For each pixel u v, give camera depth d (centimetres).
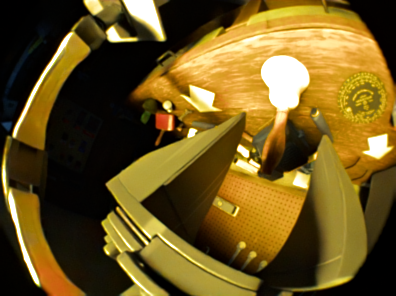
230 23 59.1
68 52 10.8
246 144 56.3
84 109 146.0
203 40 31.5
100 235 138.7
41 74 65.4
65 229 94.0
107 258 102.2
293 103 13.7
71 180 125.9
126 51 139.9
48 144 111.1
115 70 165.9
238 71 20.7
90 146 160.5
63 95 119.3
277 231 46.6
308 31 6.8
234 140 7.5
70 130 135.7
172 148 5.5
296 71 12.4
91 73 119.6
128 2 14.3
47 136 108.8
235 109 34.0
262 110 28.2
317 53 8.5
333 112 14.2
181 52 40.9
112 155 187.8
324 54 7.7
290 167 25.4
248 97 26.5
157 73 36.8
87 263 71.0
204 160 5.4
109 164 185.8
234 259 52.1
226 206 70.9
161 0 21.1
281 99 14.2
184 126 74.3
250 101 27.4
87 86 143.0
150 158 5.1
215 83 27.3
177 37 106.0
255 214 59.5
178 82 33.0
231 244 58.7
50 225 74.5
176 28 94.1
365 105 6.2
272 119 29.3
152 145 181.0
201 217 7.8
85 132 147.7
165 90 40.7
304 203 5.3
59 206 122.9
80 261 65.8
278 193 56.2
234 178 78.8
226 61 19.7
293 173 55.8
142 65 179.3
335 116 14.4
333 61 7.3
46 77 8.8
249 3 34.3
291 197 50.2
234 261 51.4
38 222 5.5
